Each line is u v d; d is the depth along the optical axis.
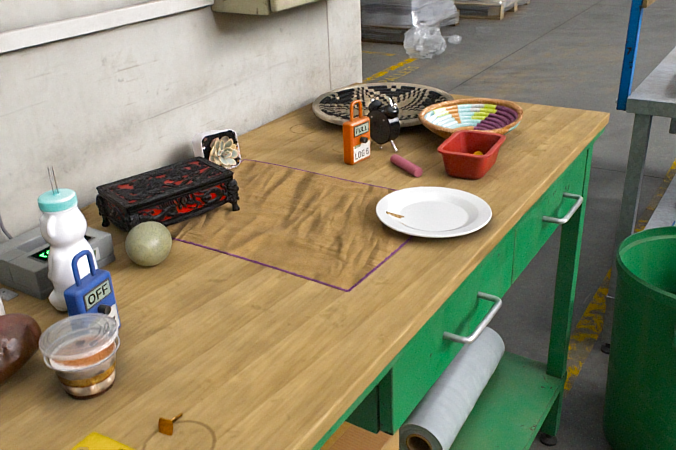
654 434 1.681
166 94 1.273
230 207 1.130
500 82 4.990
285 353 0.777
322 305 0.861
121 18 1.135
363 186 1.184
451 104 1.431
